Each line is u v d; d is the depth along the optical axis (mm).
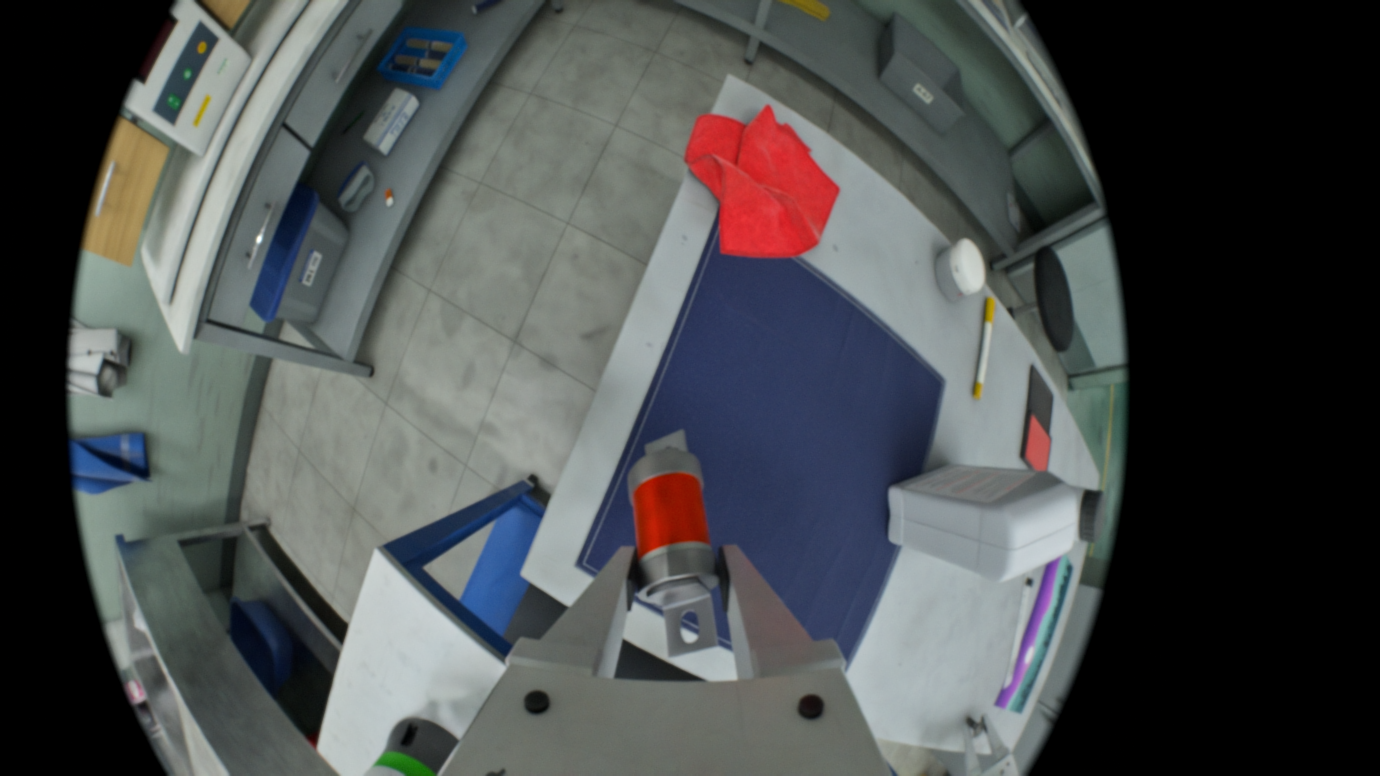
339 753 412
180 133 379
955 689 332
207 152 478
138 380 659
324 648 1086
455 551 1269
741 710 67
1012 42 373
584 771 57
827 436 382
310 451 1347
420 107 1184
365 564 1295
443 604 433
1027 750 423
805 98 1269
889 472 372
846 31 1072
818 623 368
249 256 620
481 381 1297
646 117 1313
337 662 1078
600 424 405
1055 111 367
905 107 1032
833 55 1069
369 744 410
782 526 381
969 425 363
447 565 1268
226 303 608
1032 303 741
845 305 389
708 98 1300
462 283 1327
